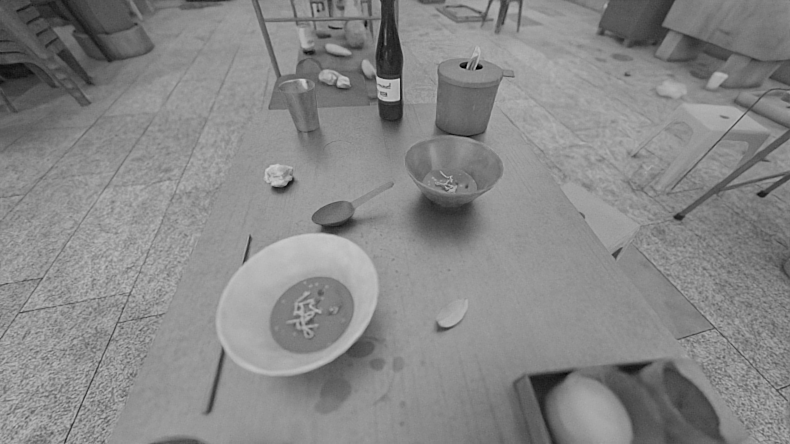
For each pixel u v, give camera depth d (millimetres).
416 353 307
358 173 514
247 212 441
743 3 1969
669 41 2476
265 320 304
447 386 287
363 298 306
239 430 258
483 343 316
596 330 330
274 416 266
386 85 583
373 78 1416
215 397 275
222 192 471
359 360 301
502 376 294
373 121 641
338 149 563
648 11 2555
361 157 547
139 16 2912
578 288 366
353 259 326
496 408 275
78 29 2112
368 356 304
